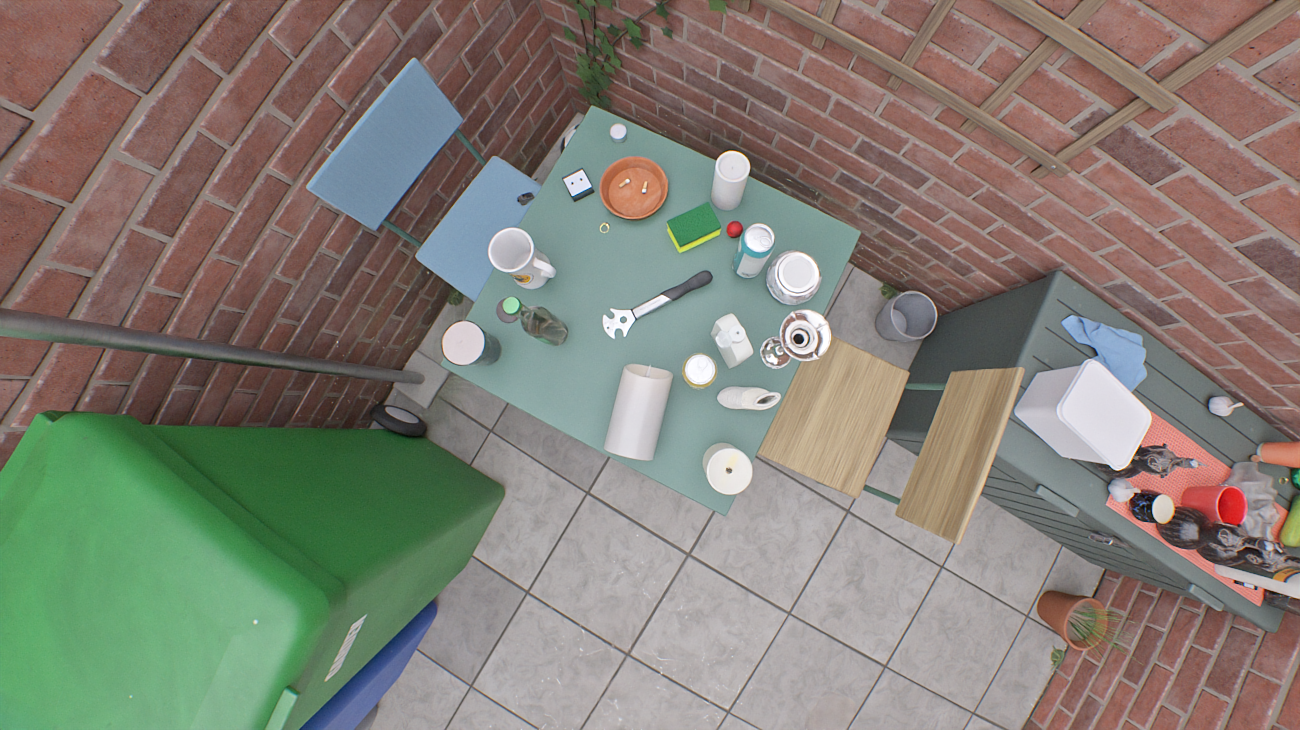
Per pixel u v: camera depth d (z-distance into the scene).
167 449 0.622
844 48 0.834
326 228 0.977
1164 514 0.875
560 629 1.472
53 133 0.481
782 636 1.473
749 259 0.744
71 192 0.523
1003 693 1.451
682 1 0.936
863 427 1.103
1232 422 0.954
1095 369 0.821
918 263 1.372
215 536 0.536
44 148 0.481
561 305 0.856
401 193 0.993
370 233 1.109
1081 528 1.114
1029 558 1.503
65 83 0.471
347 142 0.814
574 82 1.495
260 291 0.900
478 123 1.244
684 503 1.521
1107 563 1.313
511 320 0.847
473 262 1.127
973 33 0.666
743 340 0.710
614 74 1.331
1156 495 0.863
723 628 1.476
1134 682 1.190
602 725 1.437
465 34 1.021
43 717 0.479
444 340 0.747
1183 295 0.852
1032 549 1.507
